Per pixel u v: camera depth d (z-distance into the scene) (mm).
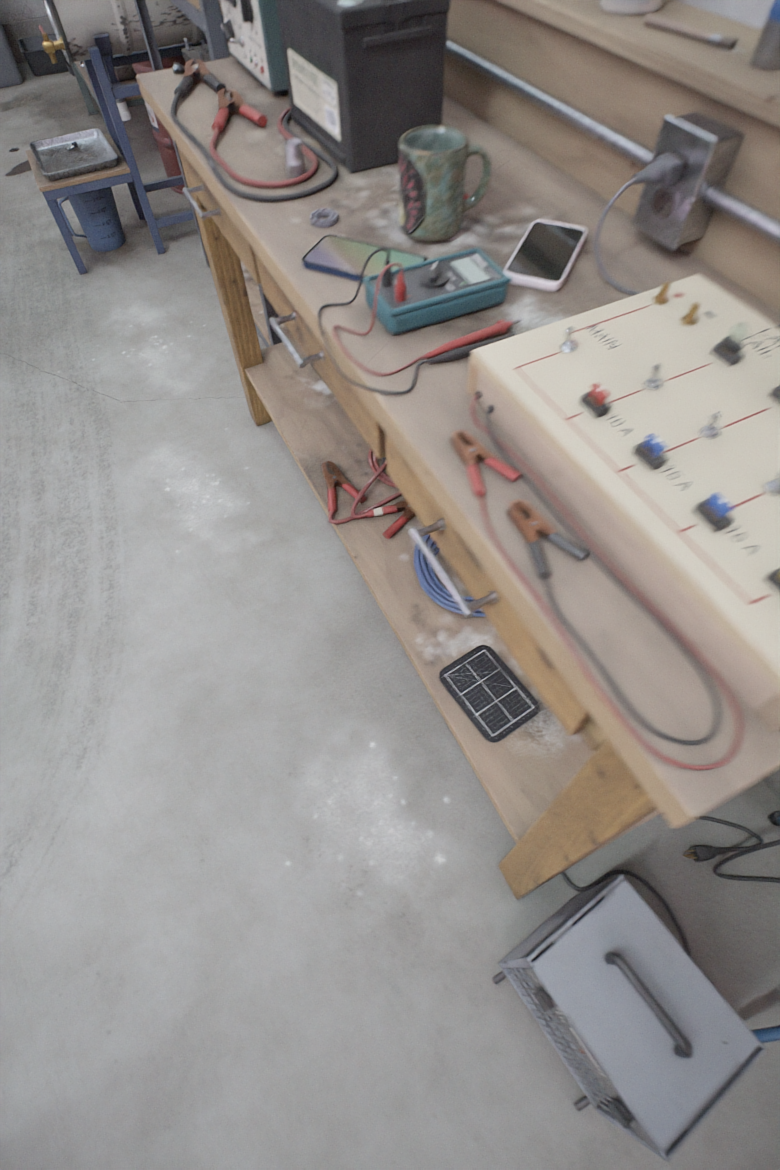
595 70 817
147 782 1306
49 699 1421
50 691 1433
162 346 2198
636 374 577
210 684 1434
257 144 1023
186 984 1098
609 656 466
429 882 1184
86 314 2325
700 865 1190
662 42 719
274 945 1130
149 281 2449
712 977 1087
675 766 417
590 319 629
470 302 709
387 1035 1050
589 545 527
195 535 1693
